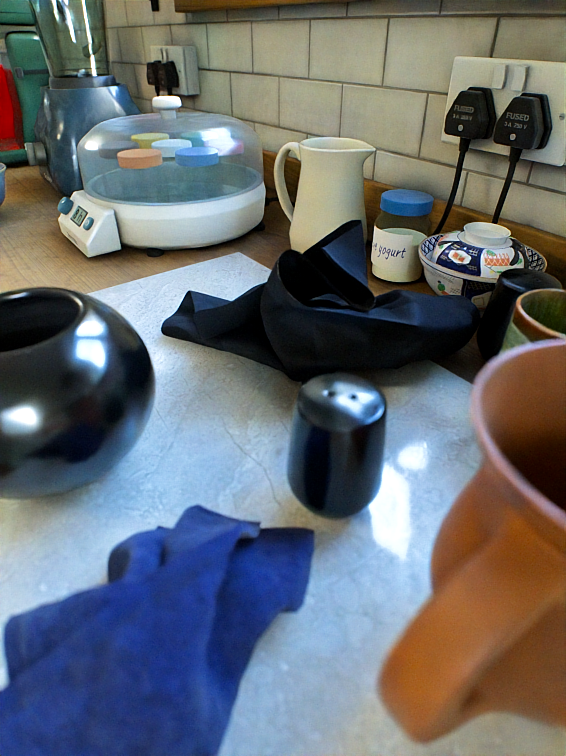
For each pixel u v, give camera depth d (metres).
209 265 0.570
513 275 0.364
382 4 0.566
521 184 0.514
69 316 0.325
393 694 0.127
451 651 0.116
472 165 0.552
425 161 0.601
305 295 0.432
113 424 0.254
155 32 1.014
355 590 0.239
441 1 0.508
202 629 0.174
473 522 0.167
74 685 0.165
